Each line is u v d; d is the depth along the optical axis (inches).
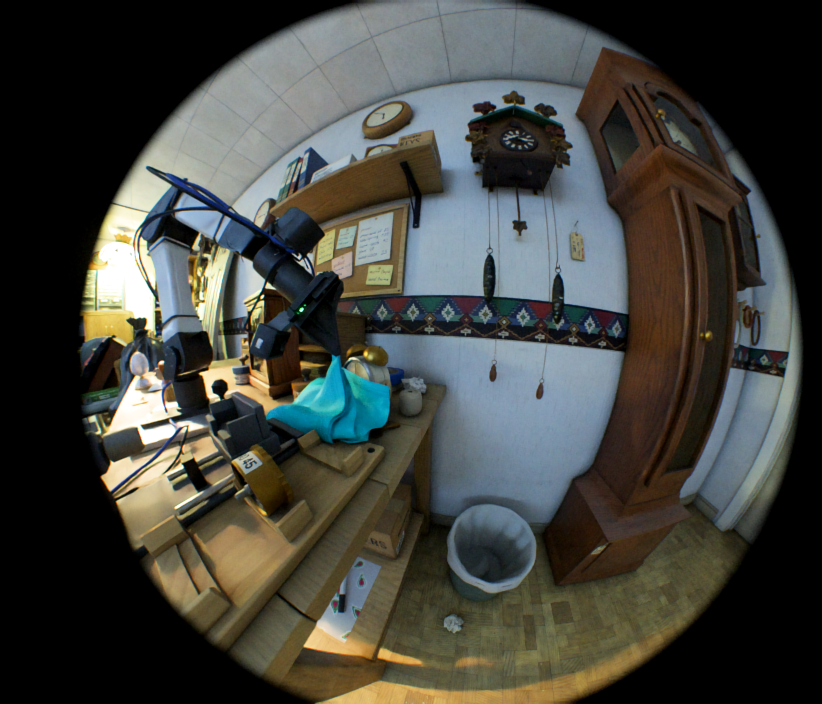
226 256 26.34
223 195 23.24
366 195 17.25
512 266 17.64
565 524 17.11
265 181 23.93
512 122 9.59
